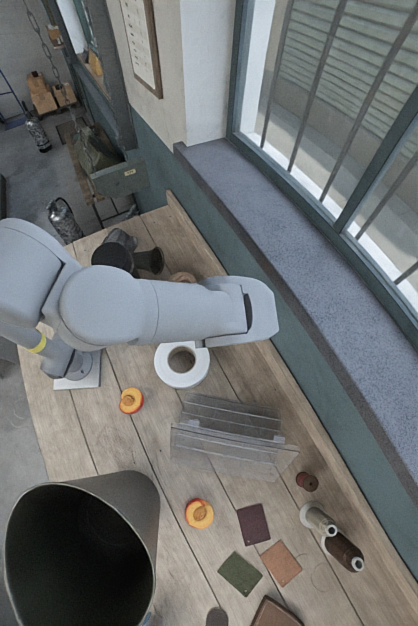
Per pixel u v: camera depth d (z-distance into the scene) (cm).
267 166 53.3
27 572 29.9
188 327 23.6
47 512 38.3
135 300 19.6
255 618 44.9
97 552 41.1
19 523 32.1
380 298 41.1
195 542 52.6
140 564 38.9
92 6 64.2
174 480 58.9
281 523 54.2
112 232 85.5
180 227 92.7
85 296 17.0
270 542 52.4
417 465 30.1
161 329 21.8
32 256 15.6
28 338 43.2
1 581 105.8
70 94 299.0
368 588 47.3
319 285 42.4
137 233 91.7
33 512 35.1
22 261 15.0
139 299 19.9
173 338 23.7
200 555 51.3
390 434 32.1
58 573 32.9
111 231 84.4
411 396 34.3
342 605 46.2
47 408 65.7
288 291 42.8
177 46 40.5
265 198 51.4
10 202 227.8
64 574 33.4
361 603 46.3
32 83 269.5
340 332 38.8
